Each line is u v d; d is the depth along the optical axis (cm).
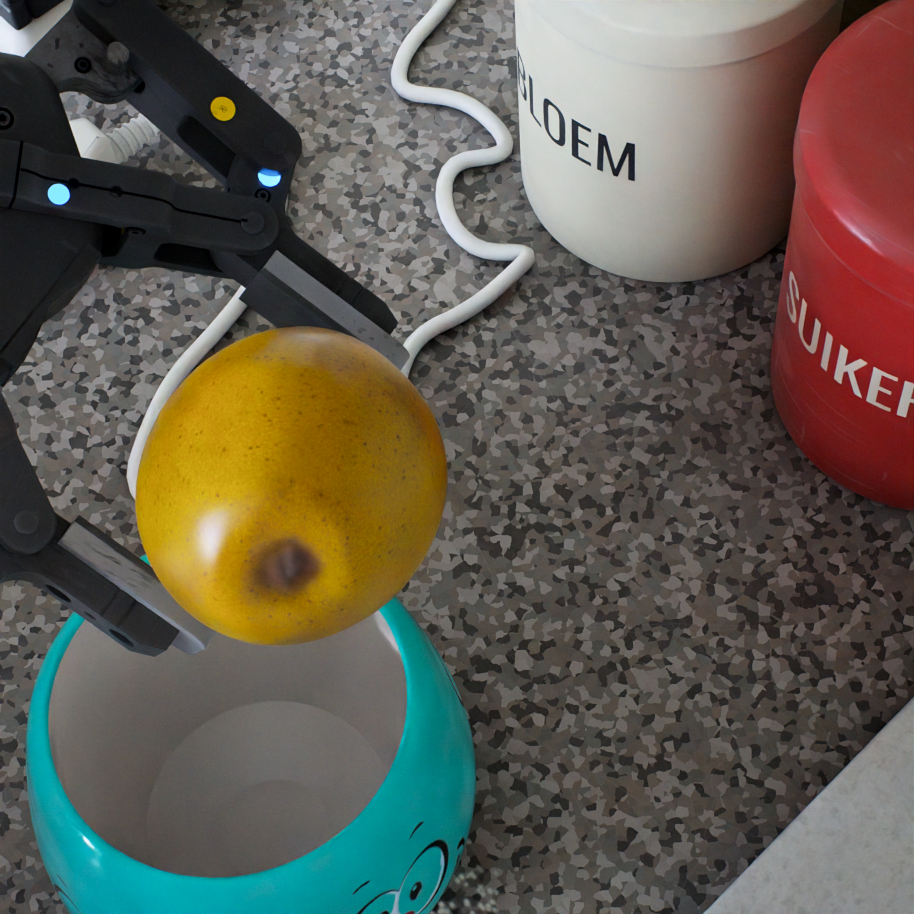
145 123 77.9
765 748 67.3
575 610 70.0
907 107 61.0
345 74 81.2
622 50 65.0
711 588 70.1
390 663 62.0
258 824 66.3
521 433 73.3
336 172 79.0
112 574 44.2
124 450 73.7
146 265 48.1
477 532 71.5
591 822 66.5
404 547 42.2
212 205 46.3
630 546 71.0
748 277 75.9
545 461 72.7
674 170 69.9
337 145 79.6
